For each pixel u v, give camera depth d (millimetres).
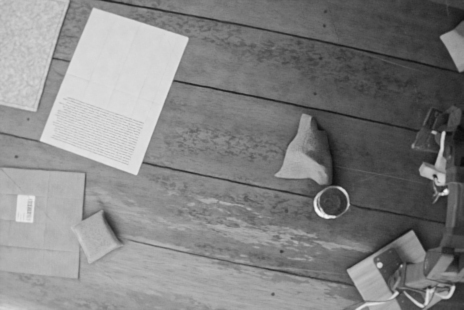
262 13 1866
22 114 1831
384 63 1847
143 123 1825
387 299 1723
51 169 1812
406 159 1812
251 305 1763
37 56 1848
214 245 1785
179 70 1846
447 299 1762
